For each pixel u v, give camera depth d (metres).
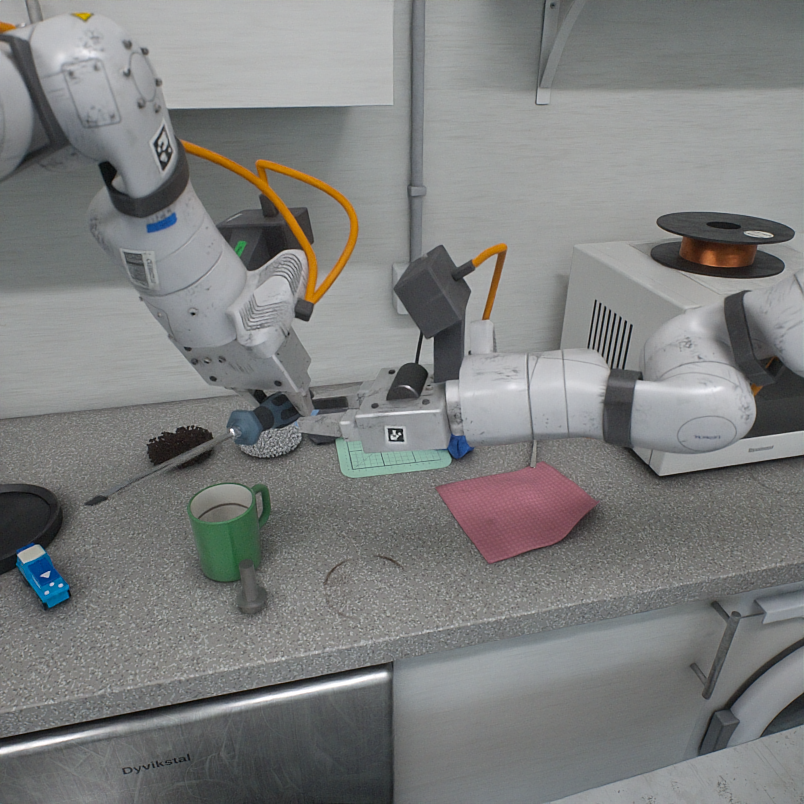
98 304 1.050
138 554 0.804
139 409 1.132
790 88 1.145
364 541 0.826
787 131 1.185
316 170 1.027
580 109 1.077
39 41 0.303
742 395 0.420
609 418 0.449
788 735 0.730
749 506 0.891
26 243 0.982
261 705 0.696
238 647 0.679
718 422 0.421
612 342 1.015
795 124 1.181
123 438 1.047
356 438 0.496
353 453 1.004
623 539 0.830
